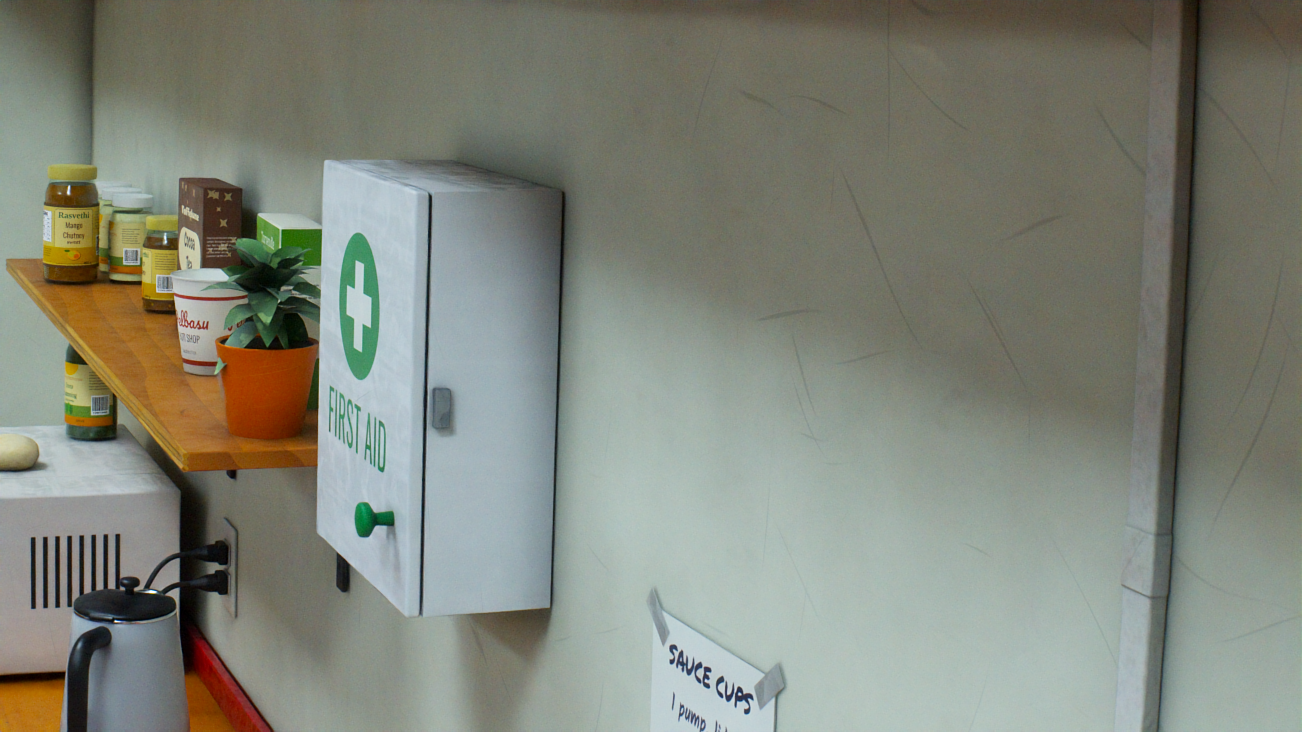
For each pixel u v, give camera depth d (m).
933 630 1.172
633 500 1.561
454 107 1.953
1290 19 0.914
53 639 2.820
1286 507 0.906
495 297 1.678
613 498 1.596
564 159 1.701
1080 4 1.061
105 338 2.638
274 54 2.582
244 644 2.696
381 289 1.731
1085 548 1.043
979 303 1.140
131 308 2.879
